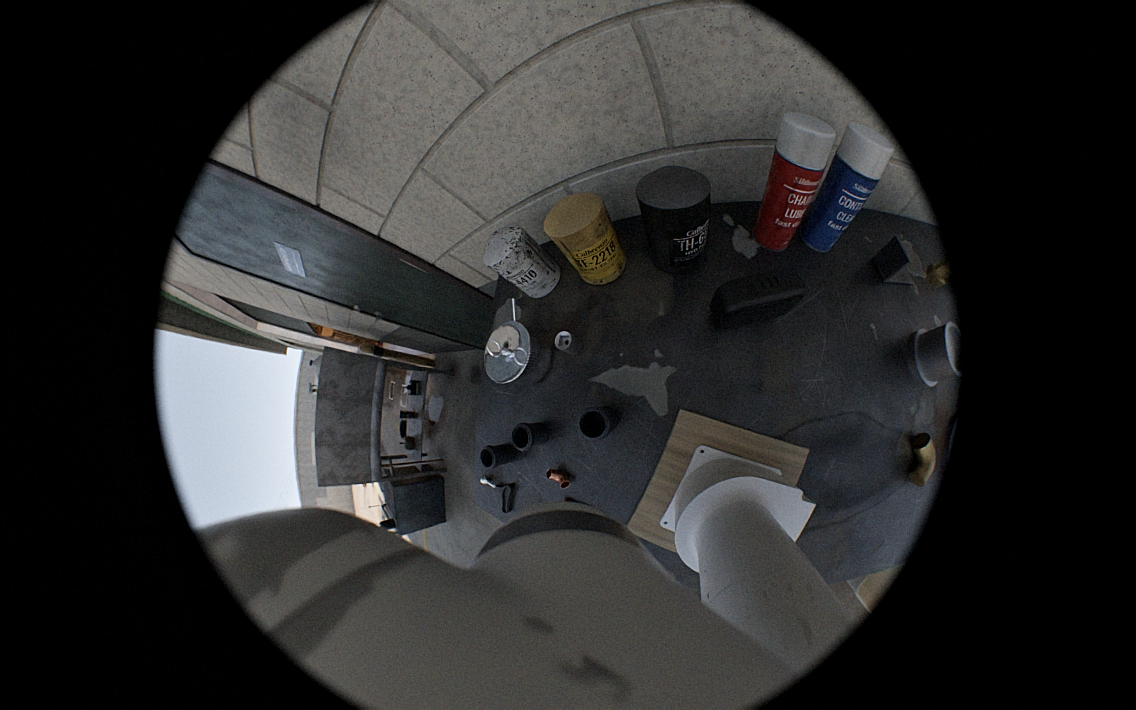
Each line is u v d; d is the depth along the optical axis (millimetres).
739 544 67
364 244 386
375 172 196
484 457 343
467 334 1377
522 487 340
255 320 1429
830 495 83
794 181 80
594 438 238
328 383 970
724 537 83
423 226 372
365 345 1627
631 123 157
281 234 207
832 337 124
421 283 651
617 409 284
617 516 243
